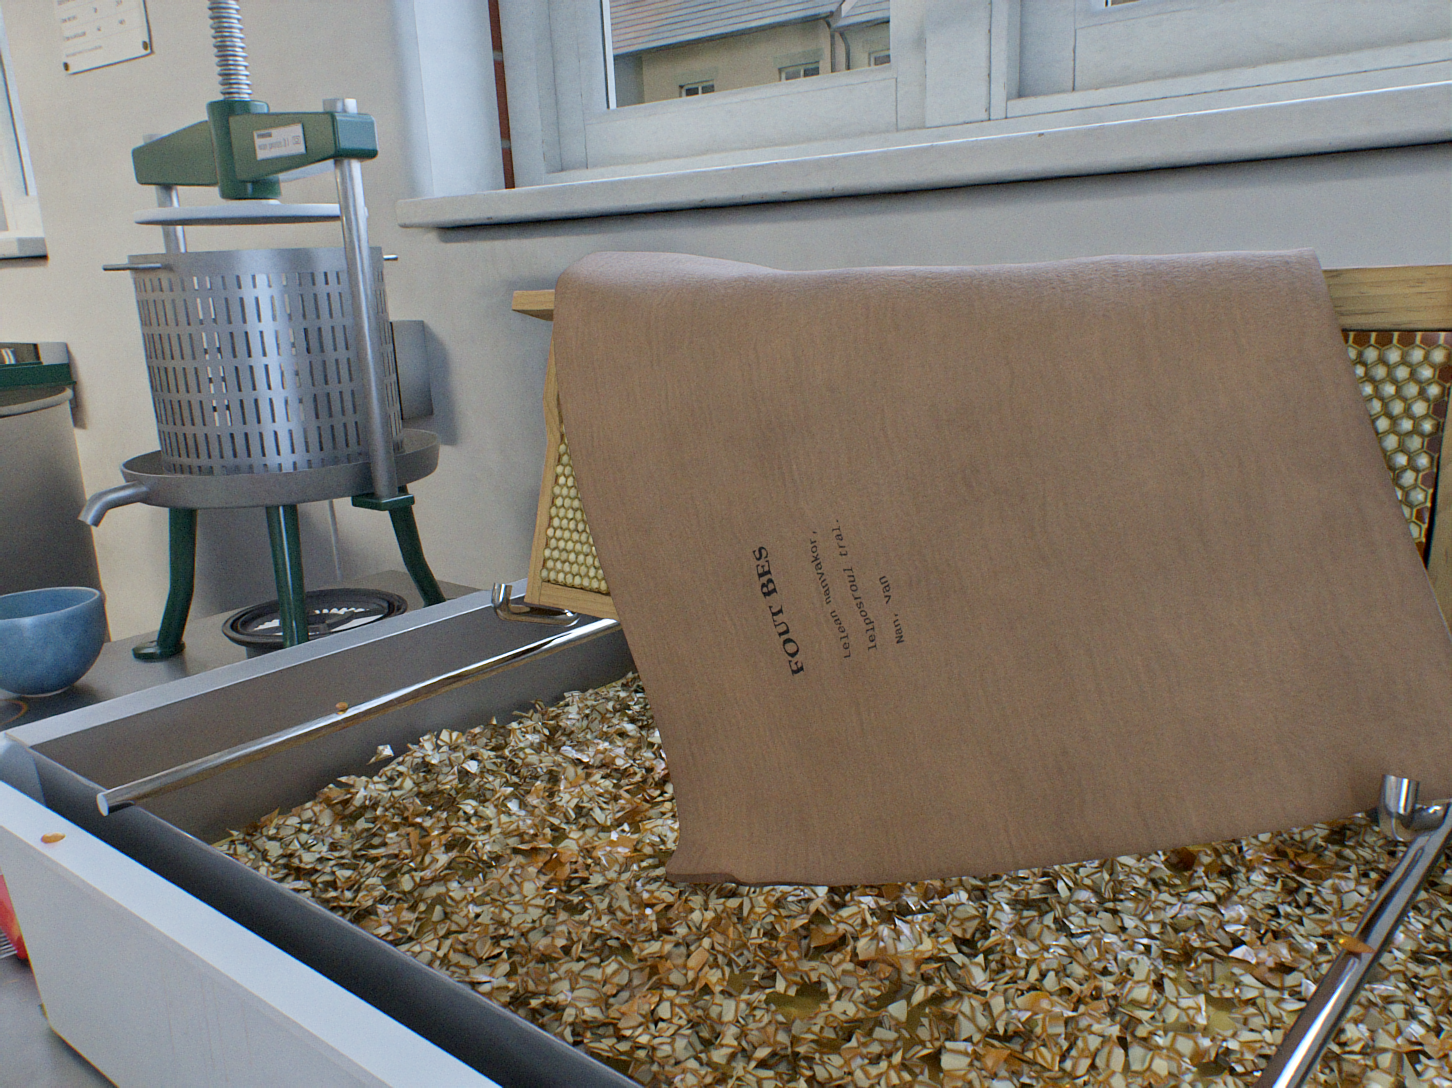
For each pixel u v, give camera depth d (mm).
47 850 390
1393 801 302
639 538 482
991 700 382
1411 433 324
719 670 466
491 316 1036
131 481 857
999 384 378
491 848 502
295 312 834
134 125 1363
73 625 868
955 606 388
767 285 458
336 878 482
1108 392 355
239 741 536
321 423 856
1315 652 322
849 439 412
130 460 913
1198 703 341
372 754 587
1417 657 309
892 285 420
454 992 307
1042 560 367
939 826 400
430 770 586
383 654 588
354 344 867
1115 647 355
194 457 852
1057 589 365
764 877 441
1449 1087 344
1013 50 817
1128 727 354
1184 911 434
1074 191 690
